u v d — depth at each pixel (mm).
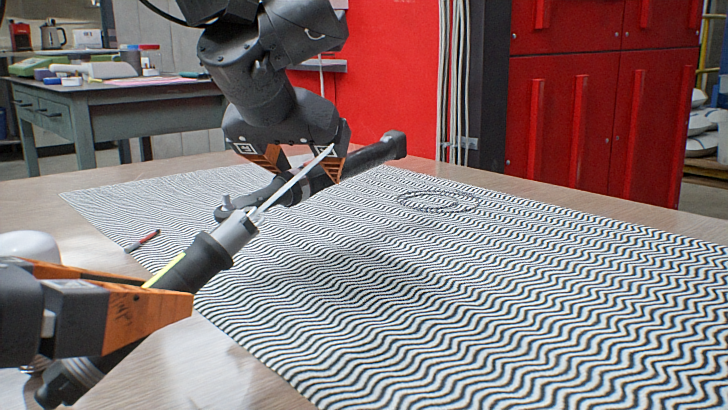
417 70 1377
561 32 1394
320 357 450
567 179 1533
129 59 2115
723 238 700
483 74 1233
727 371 424
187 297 341
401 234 732
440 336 483
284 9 446
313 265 638
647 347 459
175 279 346
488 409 388
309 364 441
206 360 455
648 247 673
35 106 1981
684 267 614
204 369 443
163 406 398
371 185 976
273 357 456
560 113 1457
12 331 244
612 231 729
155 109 1777
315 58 1681
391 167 1106
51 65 1859
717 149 4121
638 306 529
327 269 627
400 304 542
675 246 674
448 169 1086
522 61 1324
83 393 324
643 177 1803
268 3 450
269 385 421
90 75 1926
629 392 403
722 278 585
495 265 629
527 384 414
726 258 636
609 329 488
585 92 1476
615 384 412
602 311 520
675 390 404
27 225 799
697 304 530
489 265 629
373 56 1487
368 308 535
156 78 1821
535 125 1374
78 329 264
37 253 402
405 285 583
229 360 454
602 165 1634
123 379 431
